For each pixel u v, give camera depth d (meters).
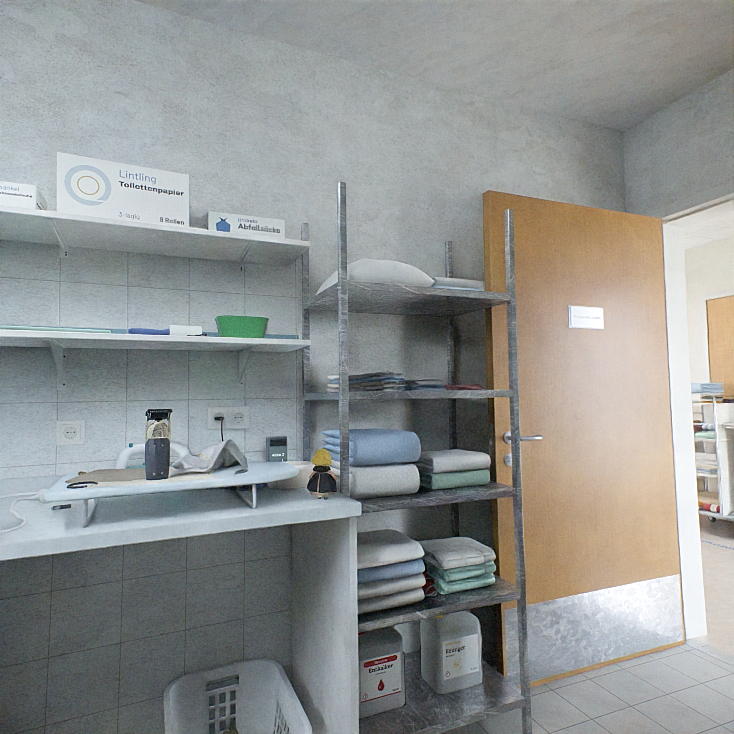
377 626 1.625
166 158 1.886
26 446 1.659
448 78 2.337
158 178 1.629
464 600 1.770
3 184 1.506
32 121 1.728
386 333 2.200
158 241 1.688
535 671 2.137
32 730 1.628
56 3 1.780
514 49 2.156
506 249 1.936
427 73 2.298
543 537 2.198
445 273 2.331
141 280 1.820
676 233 2.704
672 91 2.489
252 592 1.908
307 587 1.776
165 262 1.855
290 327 2.024
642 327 2.511
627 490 2.407
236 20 1.971
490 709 1.771
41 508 1.410
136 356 1.799
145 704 1.751
